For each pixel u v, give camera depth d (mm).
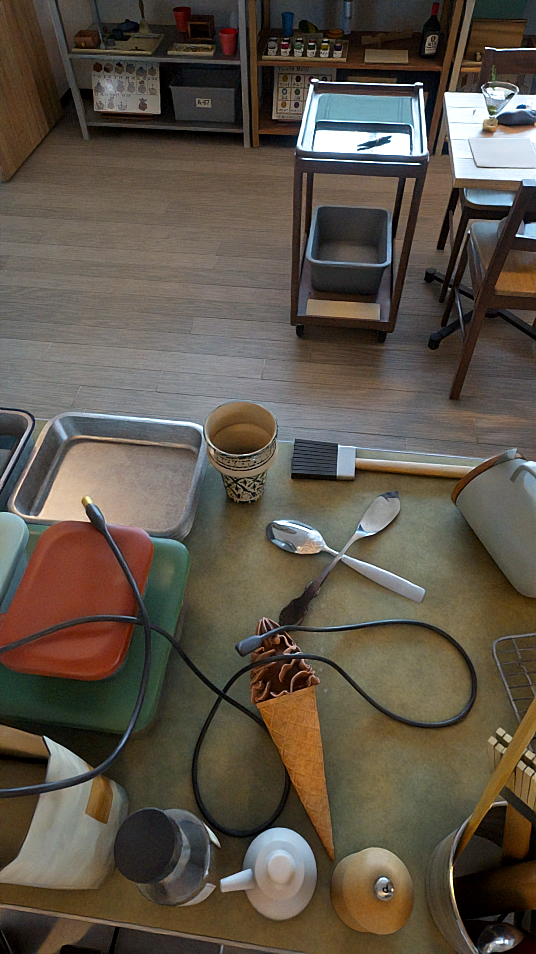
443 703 525
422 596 588
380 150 1815
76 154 3413
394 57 3063
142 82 3399
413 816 471
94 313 2491
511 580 563
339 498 665
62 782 306
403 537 632
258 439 636
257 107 3264
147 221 2949
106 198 3095
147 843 291
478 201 2151
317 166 1774
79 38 3164
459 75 3205
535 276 1856
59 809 327
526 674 528
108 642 407
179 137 3542
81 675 394
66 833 341
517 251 1945
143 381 2230
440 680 537
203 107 3381
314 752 470
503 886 380
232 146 3461
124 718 431
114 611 422
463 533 634
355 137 1873
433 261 2705
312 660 550
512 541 550
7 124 3142
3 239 2856
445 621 572
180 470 667
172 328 2424
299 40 3088
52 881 346
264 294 2564
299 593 592
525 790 321
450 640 557
